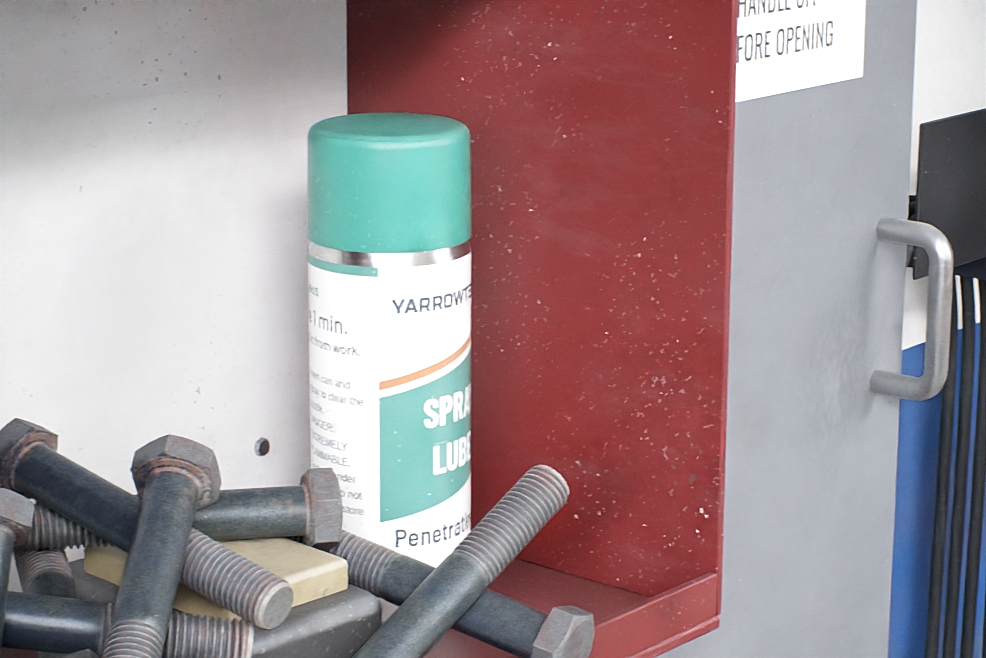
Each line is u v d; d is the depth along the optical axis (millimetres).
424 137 959
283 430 1106
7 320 976
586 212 1025
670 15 979
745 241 1171
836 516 1275
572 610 915
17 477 907
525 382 1065
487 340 1074
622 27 996
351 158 958
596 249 1026
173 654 846
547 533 1072
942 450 1575
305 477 942
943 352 1250
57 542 911
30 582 902
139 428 1040
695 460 1012
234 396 1080
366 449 984
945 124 1412
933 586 1595
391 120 992
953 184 1430
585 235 1028
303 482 946
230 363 1074
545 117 1030
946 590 1679
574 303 1039
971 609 1580
